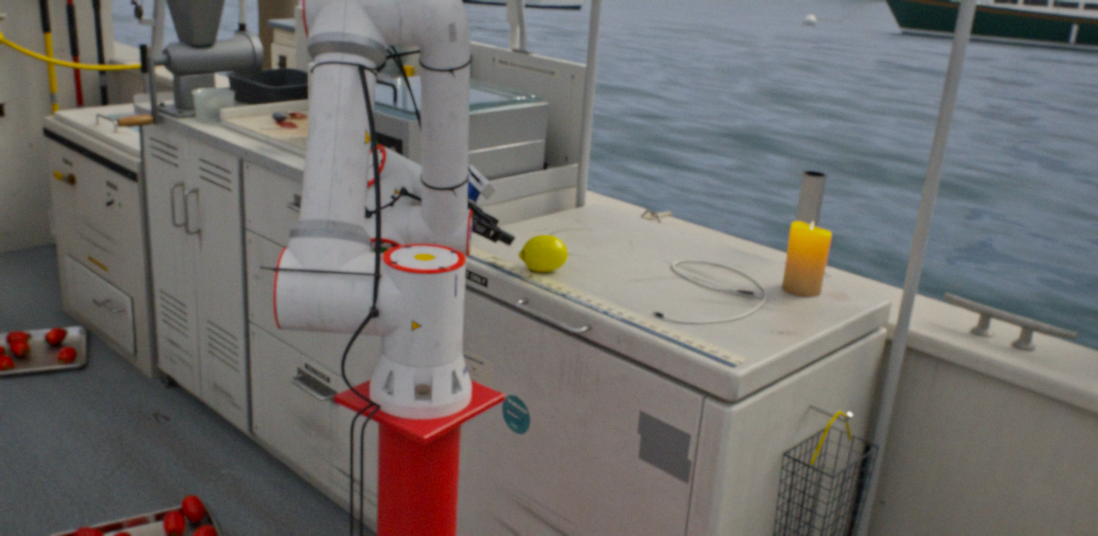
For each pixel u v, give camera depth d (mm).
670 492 1747
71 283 3601
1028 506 1910
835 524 1926
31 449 2845
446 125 1560
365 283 1376
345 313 1381
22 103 4175
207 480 2751
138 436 2945
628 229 2286
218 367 2918
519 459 2023
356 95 1432
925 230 1861
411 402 1408
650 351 1715
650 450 1761
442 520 1505
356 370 2391
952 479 2009
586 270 2013
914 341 1976
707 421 1657
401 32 1454
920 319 2037
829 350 1817
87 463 2795
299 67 3274
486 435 2084
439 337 1397
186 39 2795
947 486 2020
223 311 2824
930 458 2034
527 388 1963
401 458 1455
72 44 4180
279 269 1377
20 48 3867
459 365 1444
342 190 1410
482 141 2249
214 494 2690
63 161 3459
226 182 2663
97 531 2429
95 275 3434
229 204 2675
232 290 2761
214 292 2841
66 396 3144
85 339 3475
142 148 2987
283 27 4456
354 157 1424
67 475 2734
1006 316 1940
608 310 1818
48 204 4368
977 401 1940
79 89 4250
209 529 2456
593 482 1882
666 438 1728
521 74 2559
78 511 2583
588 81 2369
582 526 1928
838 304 1919
